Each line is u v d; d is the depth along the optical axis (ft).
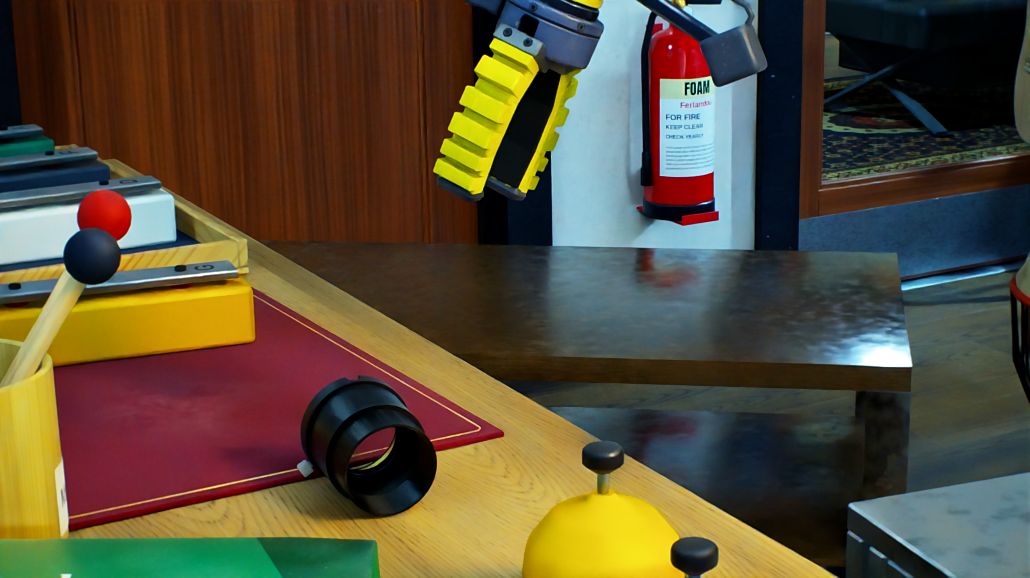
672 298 9.206
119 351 4.040
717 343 8.483
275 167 12.068
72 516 3.200
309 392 3.815
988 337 13.377
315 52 12.011
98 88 11.395
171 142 11.697
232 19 11.696
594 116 12.783
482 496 3.290
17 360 2.804
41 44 11.127
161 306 4.047
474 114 3.017
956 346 13.189
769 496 9.154
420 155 12.536
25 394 2.680
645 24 12.803
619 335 8.631
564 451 3.497
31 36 11.087
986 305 14.157
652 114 12.577
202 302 4.076
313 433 3.267
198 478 3.363
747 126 13.408
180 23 11.543
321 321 4.348
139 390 3.848
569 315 8.959
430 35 12.324
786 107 13.434
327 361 4.012
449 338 8.639
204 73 11.693
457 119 3.006
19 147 5.685
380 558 3.040
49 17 11.111
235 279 4.167
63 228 4.834
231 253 4.731
